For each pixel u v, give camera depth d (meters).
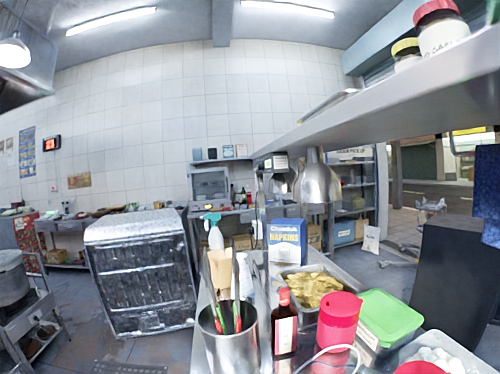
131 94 2.434
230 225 2.760
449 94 0.105
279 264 0.814
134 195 2.557
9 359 0.499
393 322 0.293
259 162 0.808
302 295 0.538
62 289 1.785
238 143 2.690
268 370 0.310
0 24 0.414
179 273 1.382
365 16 1.819
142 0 1.465
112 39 1.972
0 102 0.888
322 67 2.760
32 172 2.258
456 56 0.076
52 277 2.030
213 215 0.891
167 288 1.343
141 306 1.269
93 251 1.124
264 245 0.979
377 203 2.724
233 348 0.286
